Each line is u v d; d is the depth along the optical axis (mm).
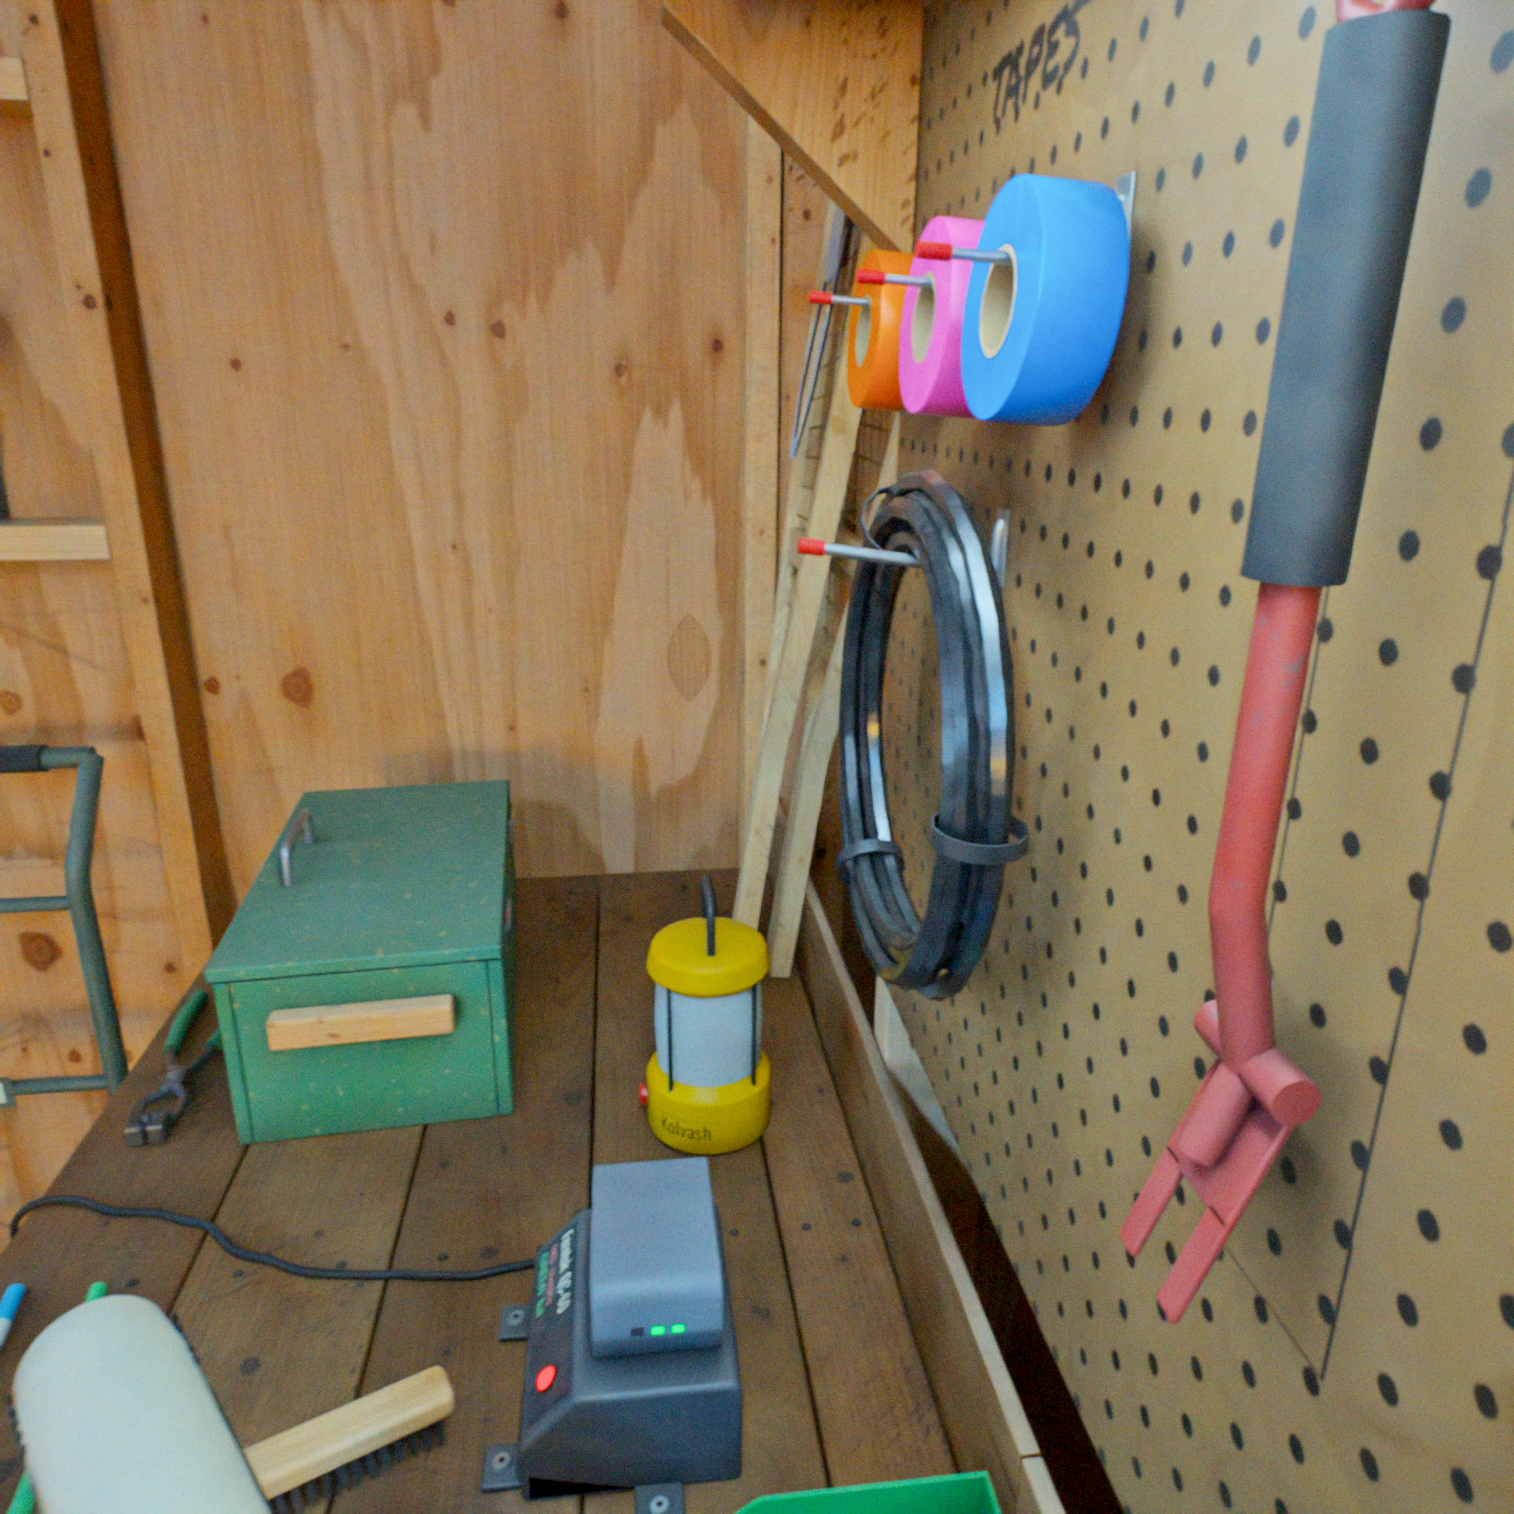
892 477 885
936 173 623
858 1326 735
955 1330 642
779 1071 1008
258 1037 877
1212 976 355
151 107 1196
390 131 1230
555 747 1478
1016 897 532
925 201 646
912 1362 708
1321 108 227
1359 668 279
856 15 629
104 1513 347
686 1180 675
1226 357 335
